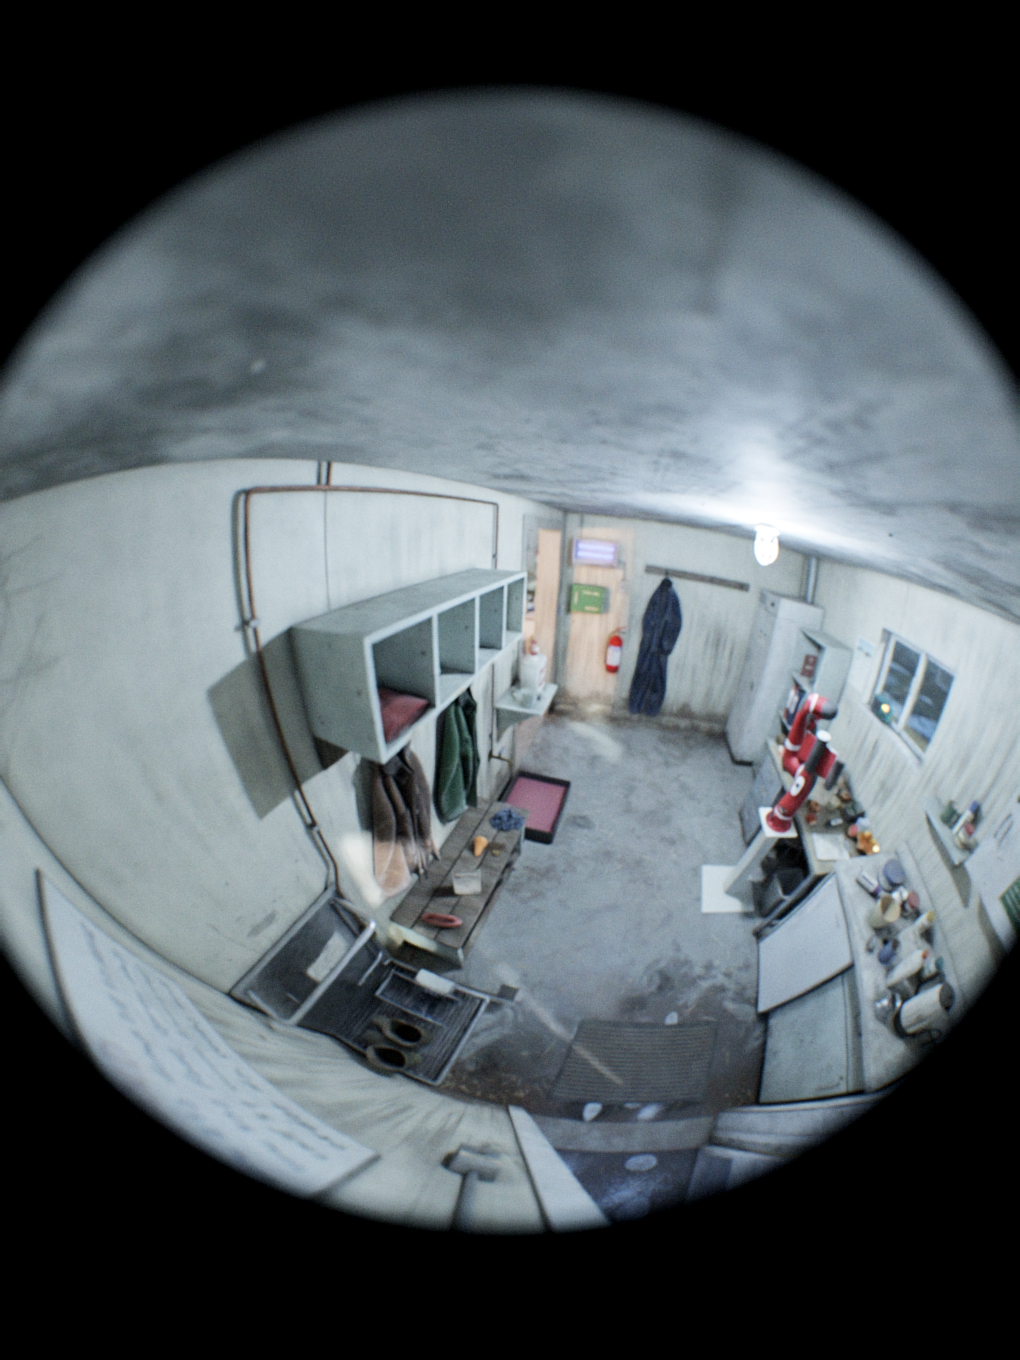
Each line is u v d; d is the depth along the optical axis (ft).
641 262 0.248
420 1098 0.990
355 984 2.876
